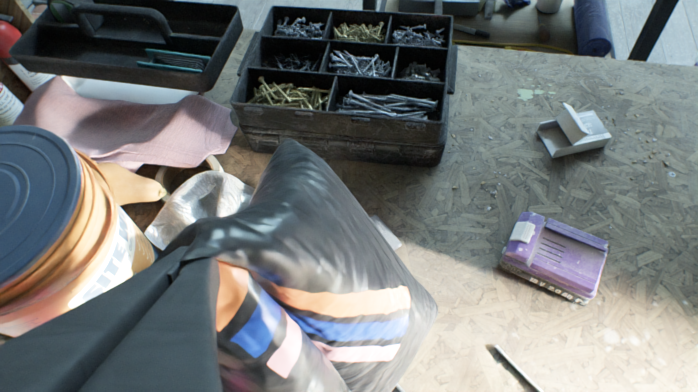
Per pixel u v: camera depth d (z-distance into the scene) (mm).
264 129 658
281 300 177
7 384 70
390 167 683
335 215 213
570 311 550
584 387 503
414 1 1351
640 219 610
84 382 79
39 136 441
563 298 559
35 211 393
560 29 1308
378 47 678
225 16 728
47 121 713
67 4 703
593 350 524
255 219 153
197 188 650
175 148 683
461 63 794
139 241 534
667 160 658
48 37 743
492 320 550
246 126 664
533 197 639
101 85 811
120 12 655
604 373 510
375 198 655
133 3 747
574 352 524
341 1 2157
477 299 565
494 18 1353
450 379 517
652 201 623
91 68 665
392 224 630
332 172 311
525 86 755
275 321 160
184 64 650
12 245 376
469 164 677
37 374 73
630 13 1981
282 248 150
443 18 697
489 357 527
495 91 753
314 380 189
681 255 579
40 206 396
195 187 649
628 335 530
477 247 603
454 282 579
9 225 386
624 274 570
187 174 701
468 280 580
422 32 726
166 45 700
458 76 777
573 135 655
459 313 557
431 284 580
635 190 635
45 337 84
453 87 617
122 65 702
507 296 565
